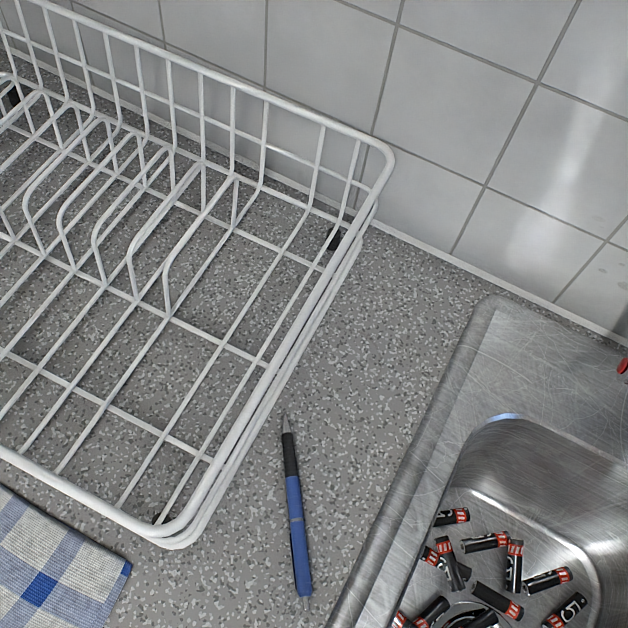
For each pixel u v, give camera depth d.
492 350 0.520
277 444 0.467
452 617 0.574
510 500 0.616
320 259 0.553
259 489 0.450
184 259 0.540
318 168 0.507
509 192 0.471
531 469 0.552
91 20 0.495
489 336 0.526
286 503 0.446
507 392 0.502
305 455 0.465
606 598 0.585
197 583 0.416
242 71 0.509
